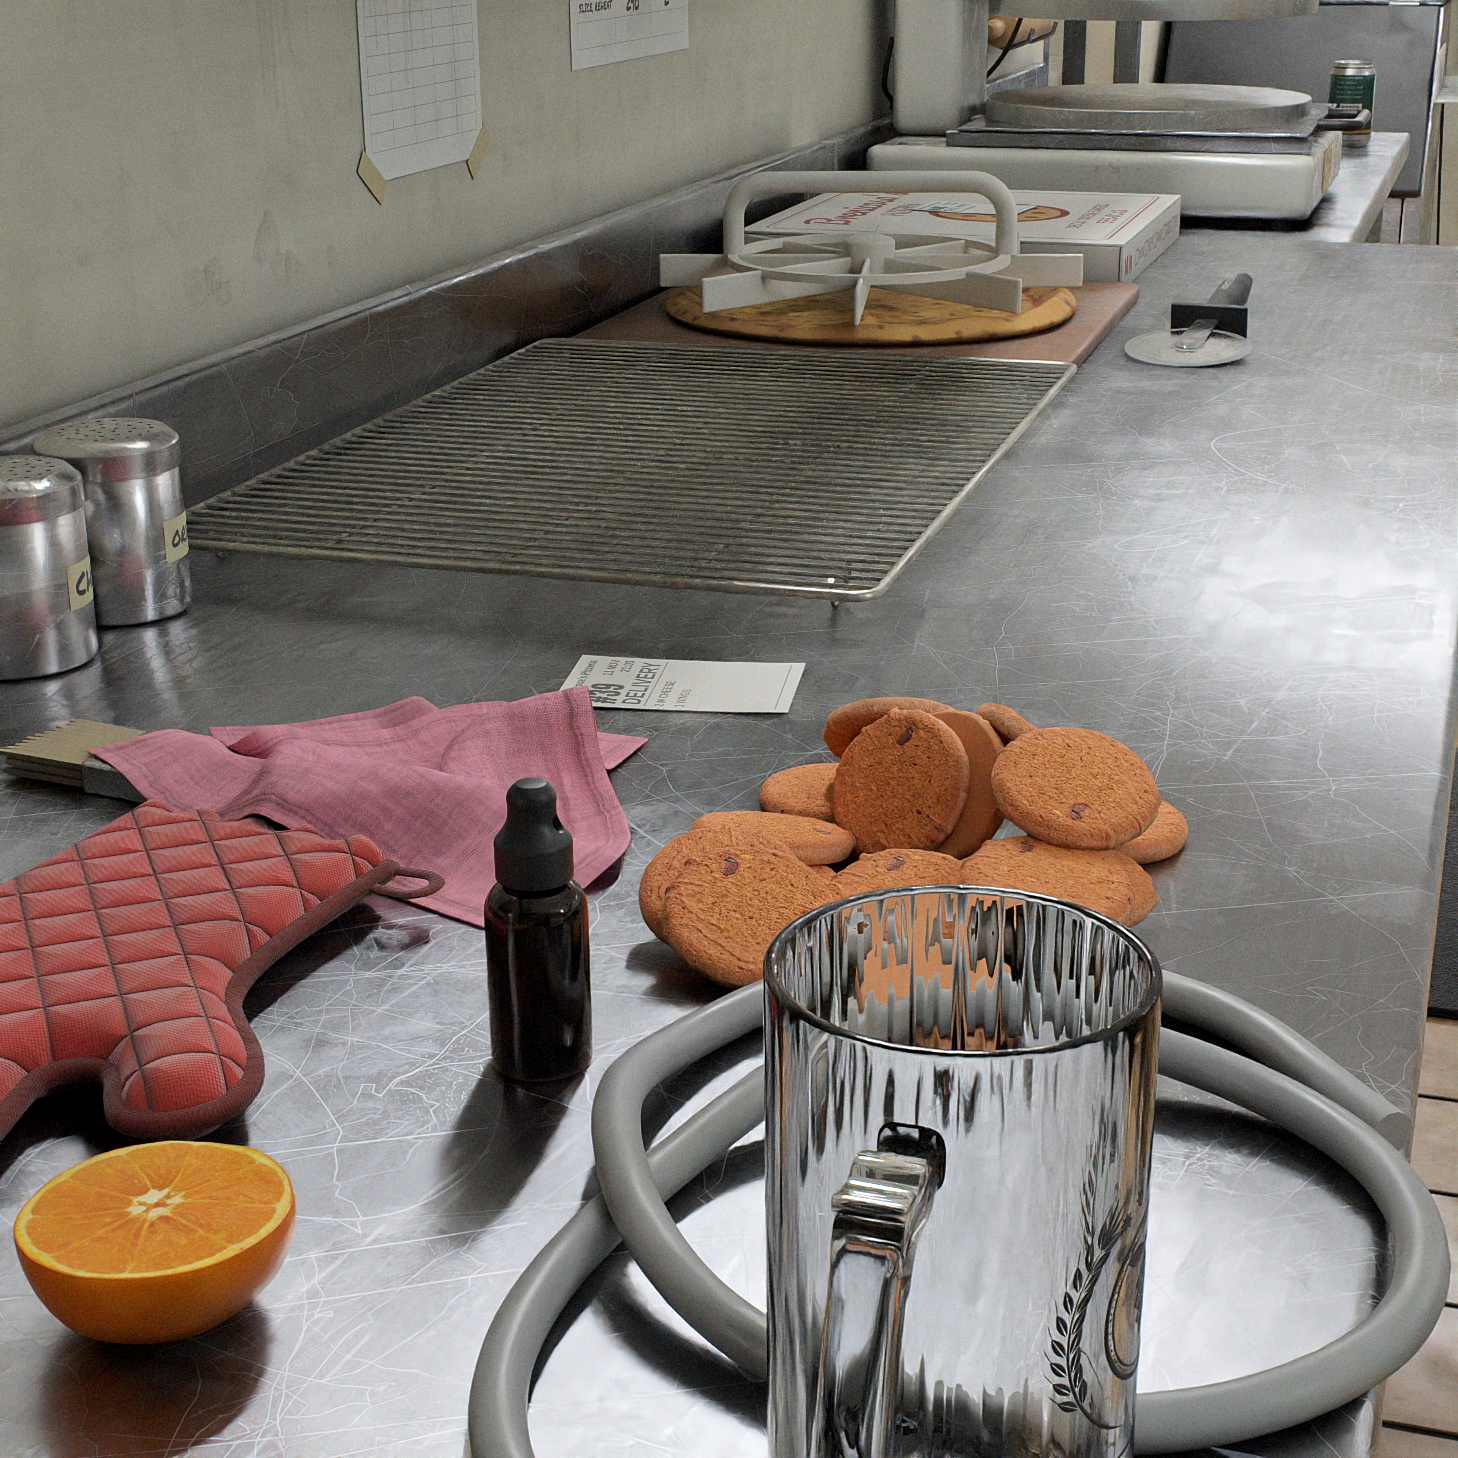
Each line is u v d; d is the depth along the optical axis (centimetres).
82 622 113.4
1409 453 153.2
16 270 127.2
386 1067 74.8
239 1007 75.4
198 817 88.0
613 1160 63.9
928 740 89.0
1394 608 120.7
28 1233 60.0
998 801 84.5
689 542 134.4
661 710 107.0
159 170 139.6
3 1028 71.8
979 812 87.9
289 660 114.6
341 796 88.3
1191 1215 66.0
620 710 107.1
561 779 94.6
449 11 174.4
